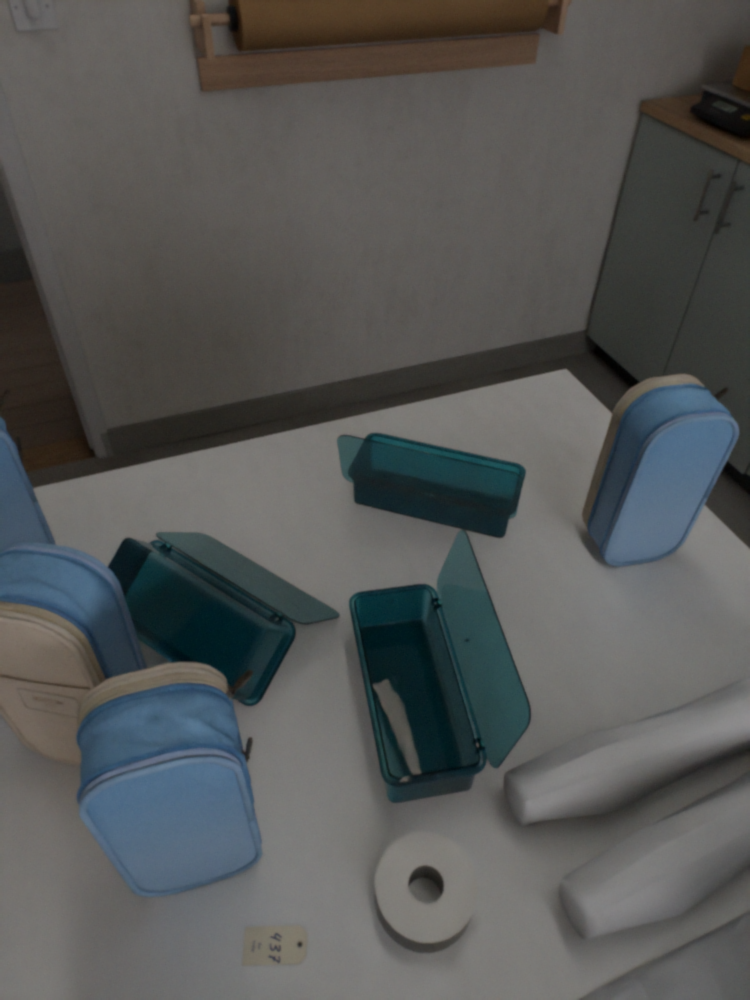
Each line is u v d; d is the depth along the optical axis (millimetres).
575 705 704
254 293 2140
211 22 1566
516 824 621
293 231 2058
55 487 907
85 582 536
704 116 2008
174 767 431
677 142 2103
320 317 2279
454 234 2263
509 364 2704
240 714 689
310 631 760
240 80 1740
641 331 2446
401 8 1642
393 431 1004
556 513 895
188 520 871
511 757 664
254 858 575
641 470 718
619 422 740
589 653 748
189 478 925
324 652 741
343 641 751
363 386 2511
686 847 552
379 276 2261
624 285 2470
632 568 833
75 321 1994
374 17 1632
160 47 1649
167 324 2101
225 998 526
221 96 1762
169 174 1835
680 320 2265
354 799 633
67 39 1576
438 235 2244
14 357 2701
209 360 2231
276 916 565
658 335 2374
